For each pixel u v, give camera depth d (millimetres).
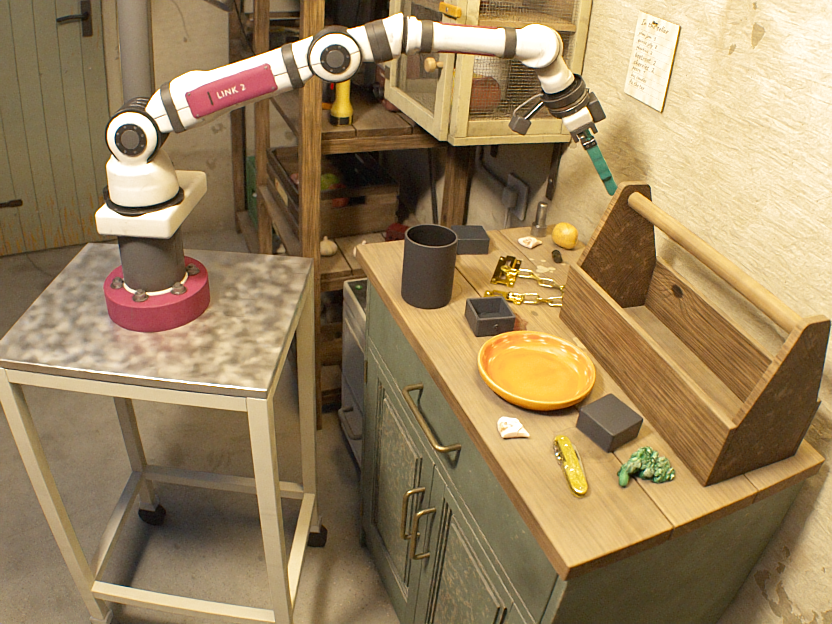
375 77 1769
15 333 949
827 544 822
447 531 1058
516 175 1525
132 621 1371
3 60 2279
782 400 709
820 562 835
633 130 1120
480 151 1651
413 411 981
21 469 1708
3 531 1519
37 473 1022
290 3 2622
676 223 867
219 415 1992
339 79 863
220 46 2613
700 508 720
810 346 671
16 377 911
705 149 969
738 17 846
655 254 1028
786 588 898
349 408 1764
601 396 886
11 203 2591
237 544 1598
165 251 964
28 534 1526
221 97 862
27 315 992
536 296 1095
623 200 949
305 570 1554
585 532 687
